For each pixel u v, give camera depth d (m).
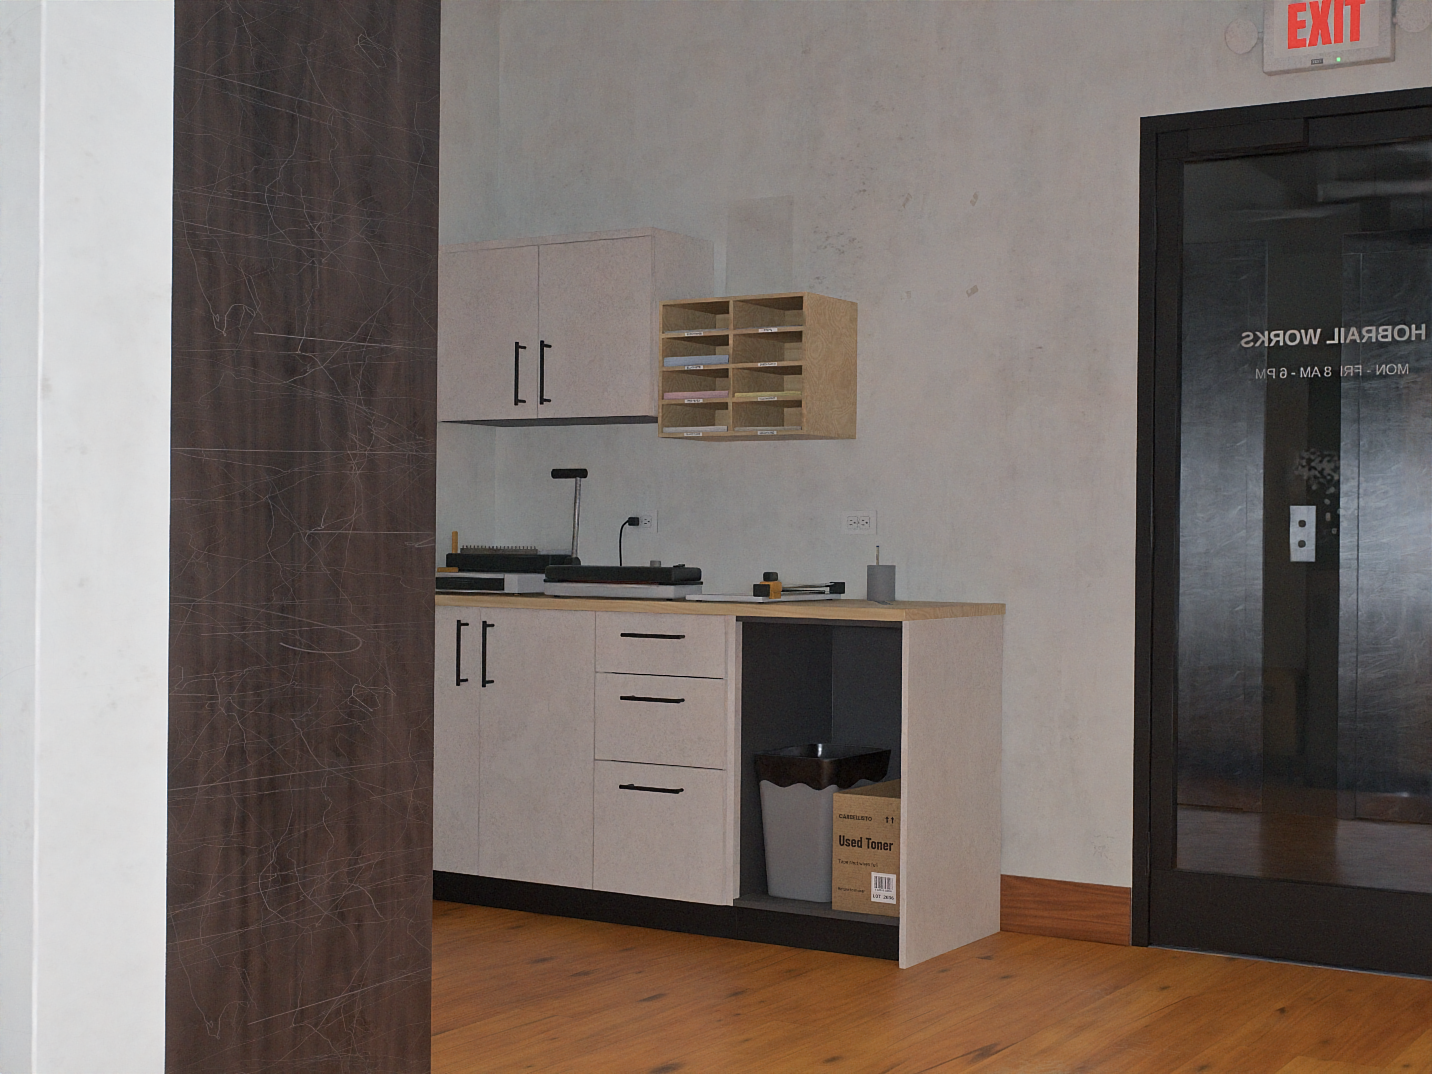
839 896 5.182
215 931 1.688
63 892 1.403
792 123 5.905
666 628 5.414
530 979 4.874
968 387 5.606
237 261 1.702
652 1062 4.117
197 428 1.665
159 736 1.476
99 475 1.426
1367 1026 4.482
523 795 5.665
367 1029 1.850
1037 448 5.498
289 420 1.757
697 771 5.361
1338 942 5.070
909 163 5.704
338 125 1.806
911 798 5.056
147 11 1.460
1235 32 5.161
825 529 5.843
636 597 5.540
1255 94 5.185
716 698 5.330
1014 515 5.533
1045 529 5.485
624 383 5.801
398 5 1.873
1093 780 5.410
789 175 5.909
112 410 1.436
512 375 6.014
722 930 5.401
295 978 1.770
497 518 6.473
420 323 1.904
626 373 5.797
